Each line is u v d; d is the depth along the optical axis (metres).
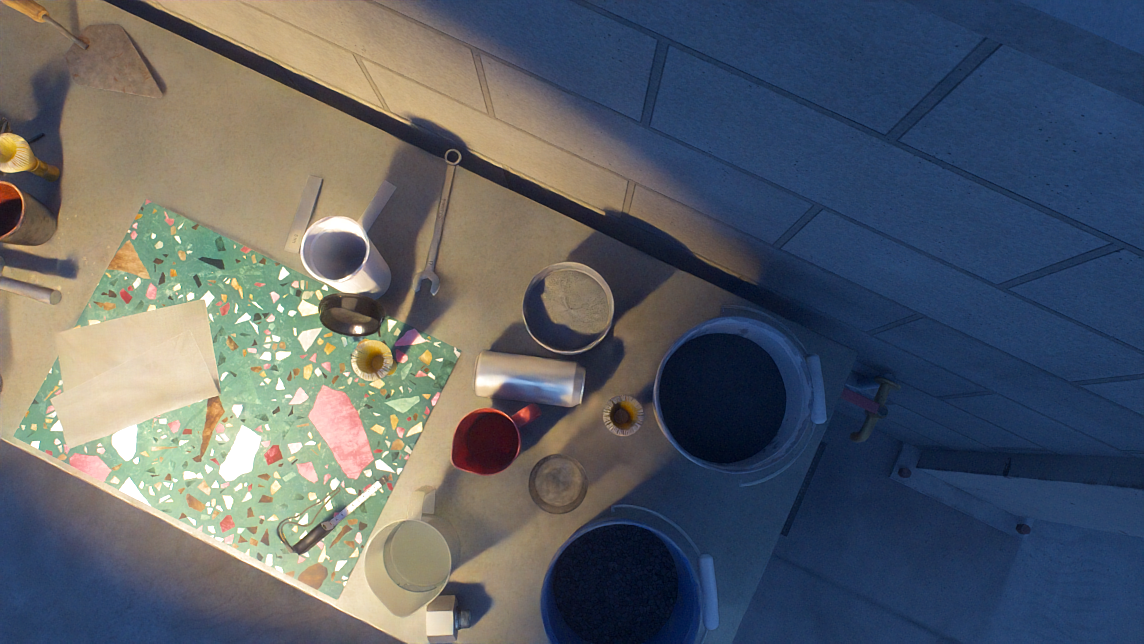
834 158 0.775
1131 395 1.009
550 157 1.169
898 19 0.545
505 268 1.296
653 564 1.185
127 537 2.028
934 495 2.017
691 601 1.087
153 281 1.292
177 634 1.998
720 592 1.231
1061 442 1.365
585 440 1.261
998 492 1.812
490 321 1.285
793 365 1.114
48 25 1.351
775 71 0.676
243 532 1.243
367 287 1.200
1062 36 0.469
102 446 1.260
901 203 0.800
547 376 1.208
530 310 1.197
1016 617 1.994
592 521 1.221
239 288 1.290
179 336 1.279
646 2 0.667
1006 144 0.624
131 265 1.296
